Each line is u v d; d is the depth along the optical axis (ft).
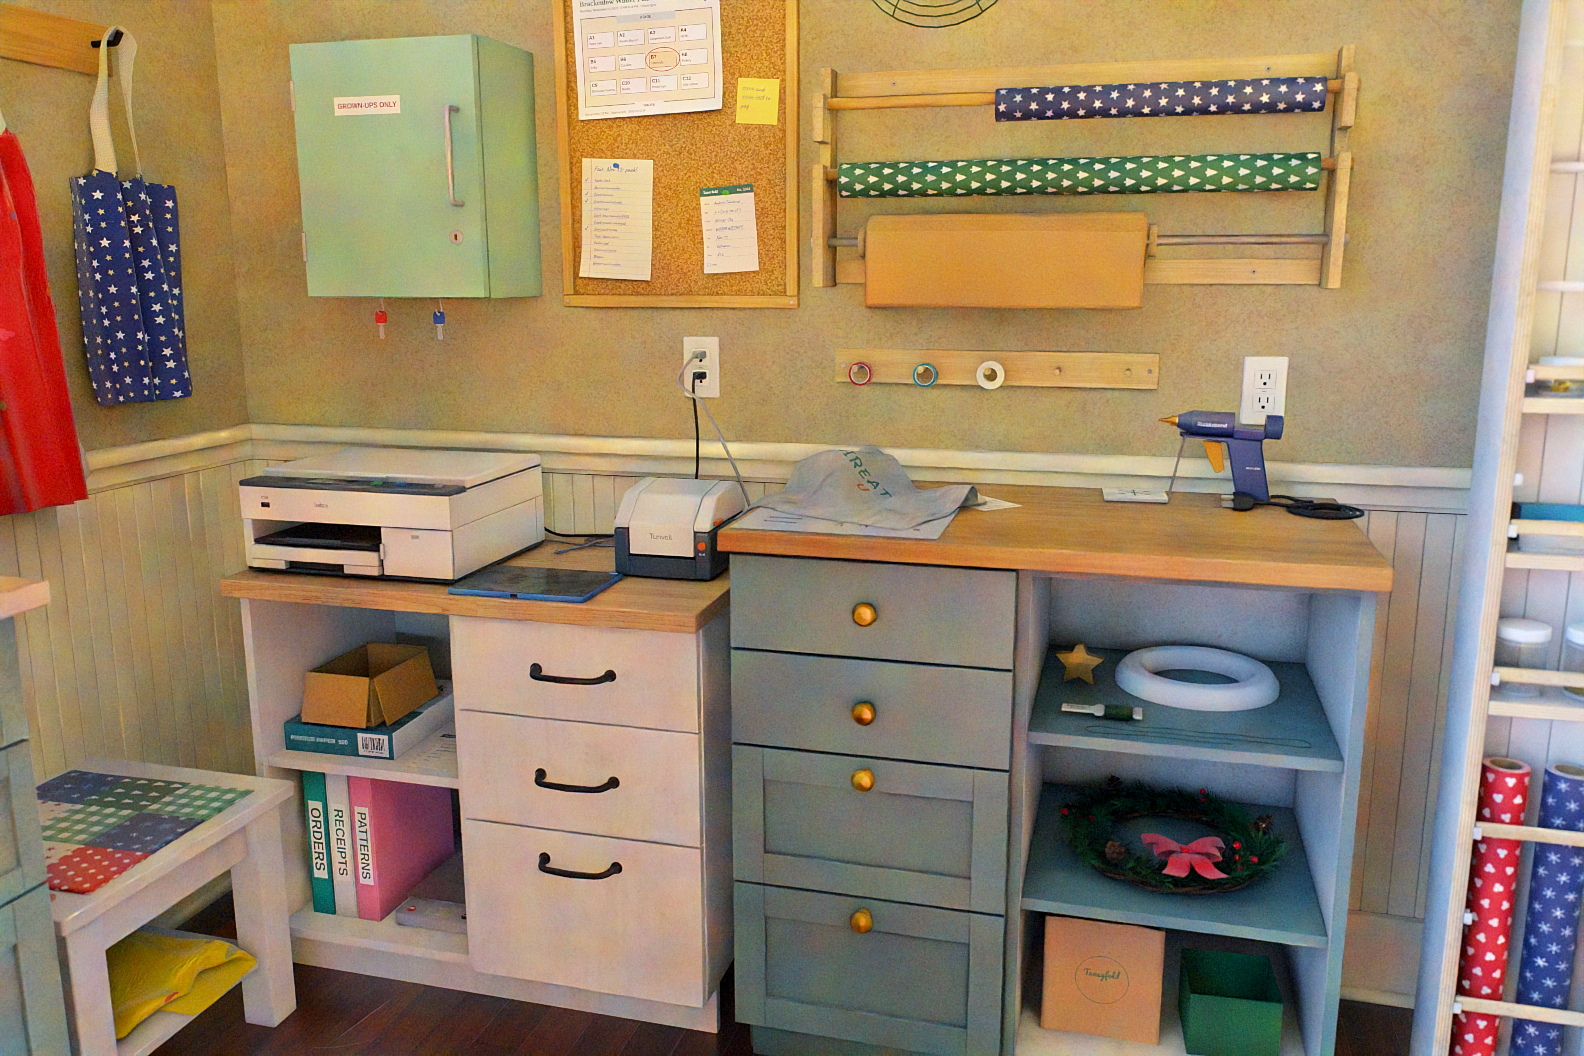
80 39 7.005
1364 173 6.472
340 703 7.200
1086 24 6.688
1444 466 6.638
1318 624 6.460
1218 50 6.543
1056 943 6.283
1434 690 6.868
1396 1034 6.913
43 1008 5.276
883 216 6.920
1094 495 6.801
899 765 5.963
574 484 8.018
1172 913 5.888
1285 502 6.593
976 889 5.980
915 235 6.801
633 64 7.357
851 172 6.883
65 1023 5.392
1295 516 6.226
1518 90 4.988
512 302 7.889
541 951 6.879
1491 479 5.076
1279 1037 6.058
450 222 7.106
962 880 5.991
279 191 8.178
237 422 8.479
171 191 7.579
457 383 8.102
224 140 8.214
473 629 6.599
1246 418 6.838
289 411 8.482
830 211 7.083
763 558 5.944
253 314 8.410
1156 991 6.186
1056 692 6.398
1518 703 5.149
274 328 8.388
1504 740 5.518
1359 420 6.706
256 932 6.879
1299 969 6.483
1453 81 6.286
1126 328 6.933
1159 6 6.577
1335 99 6.388
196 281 8.045
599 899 6.714
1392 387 6.632
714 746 6.618
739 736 6.159
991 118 6.909
